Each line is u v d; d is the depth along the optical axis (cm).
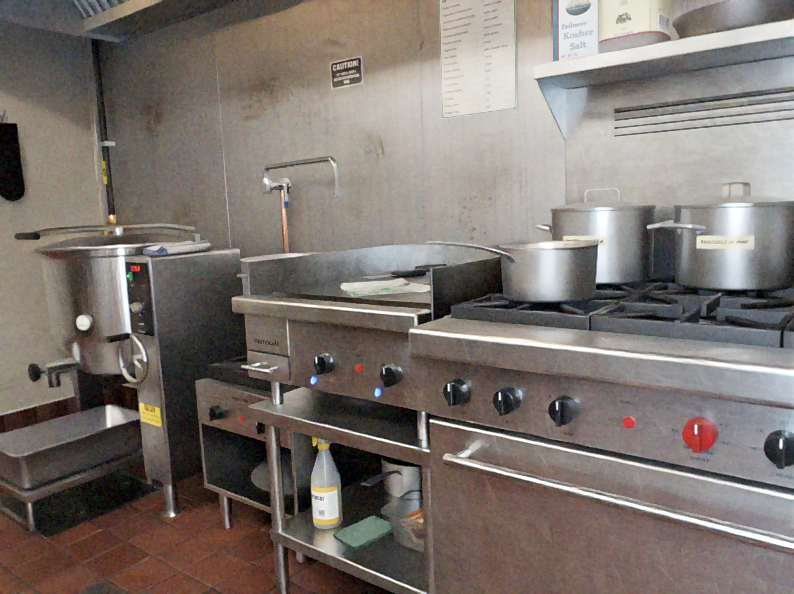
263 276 174.1
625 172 167.0
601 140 169.7
